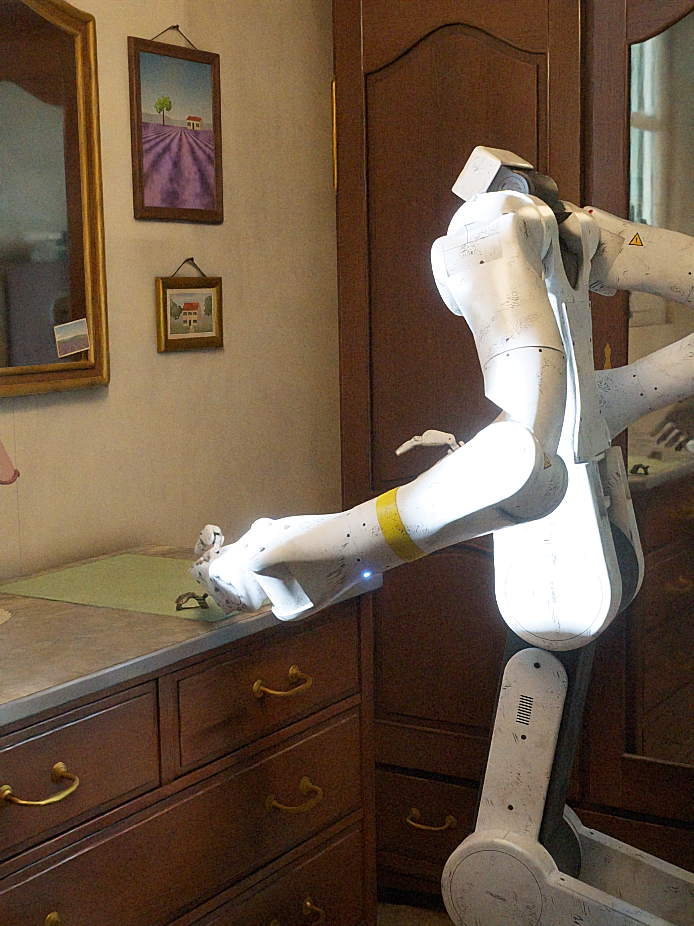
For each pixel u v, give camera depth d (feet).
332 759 7.032
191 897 6.127
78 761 5.479
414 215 8.969
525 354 5.008
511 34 8.473
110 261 7.847
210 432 8.684
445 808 9.440
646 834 8.689
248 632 6.276
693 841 8.532
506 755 6.180
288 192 9.245
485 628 9.048
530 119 8.476
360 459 9.394
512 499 4.882
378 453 9.345
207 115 8.452
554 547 5.865
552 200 6.096
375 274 9.196
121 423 7.994
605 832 8.835
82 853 5.527
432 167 8.861
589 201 8.417
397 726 9.480
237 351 8.871
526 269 5.153
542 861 6.107
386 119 8.995
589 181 8.402
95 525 7.858
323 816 6.990
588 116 8.359
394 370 9.180
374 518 5.136
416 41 8.807
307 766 6.844
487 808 6.246
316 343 9.615
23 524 7.394
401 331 9.118
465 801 9.351
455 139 8.754
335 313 9.793
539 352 5.013
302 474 9.556
